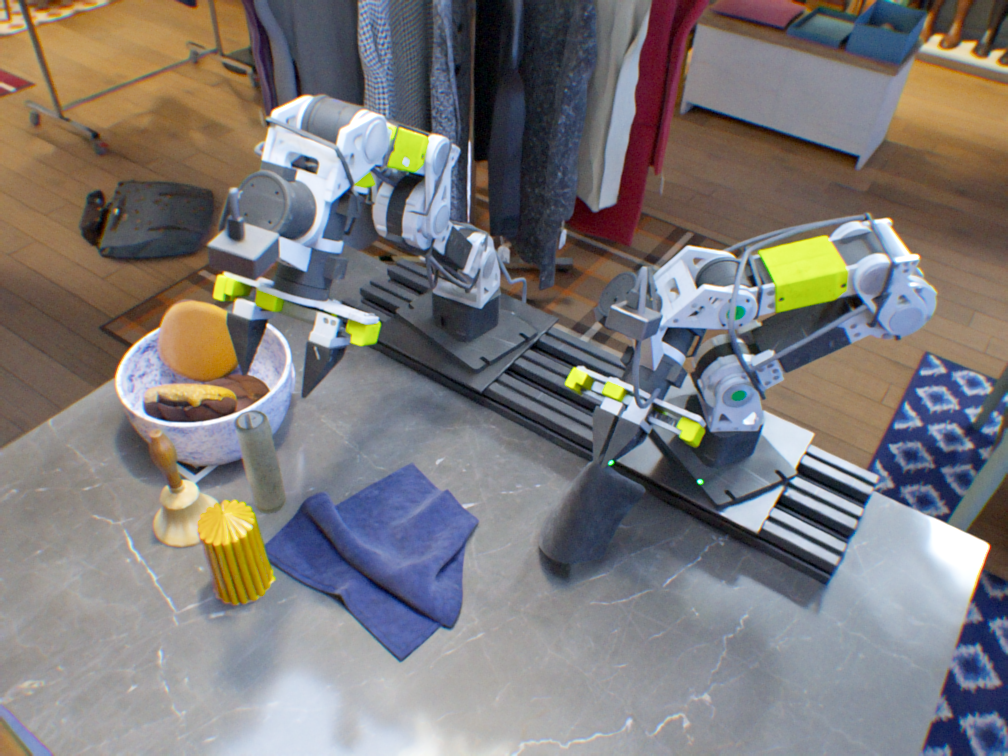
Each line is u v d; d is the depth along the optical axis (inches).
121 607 37.04
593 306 110.18
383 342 48.32
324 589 37.86
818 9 144.43
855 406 98.51
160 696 34.14
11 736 66.36
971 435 95.46
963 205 134.06
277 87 82.36
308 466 43.49
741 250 121.39
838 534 40.84
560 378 46.87
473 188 105.62
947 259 122.32
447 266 42.29
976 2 177.55
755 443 41.80
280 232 28.22
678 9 84.34
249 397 44.26
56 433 44.44
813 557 38.87
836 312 37.01
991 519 76.64
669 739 33.72
